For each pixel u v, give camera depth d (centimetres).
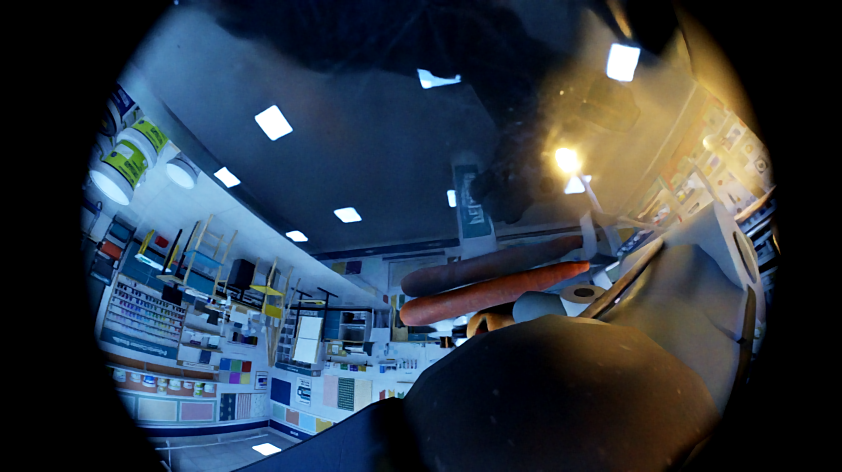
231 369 399.0
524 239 13.1
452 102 5.7
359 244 13.3
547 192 9.2
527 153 7.3
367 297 434.3
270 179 8.0
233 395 373.9
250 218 179.2
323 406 464.7
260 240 218.8
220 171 6.7
